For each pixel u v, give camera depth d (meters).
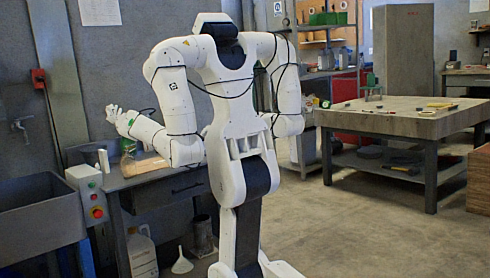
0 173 1.916
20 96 1.933
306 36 6.901
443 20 5.091
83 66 2.096
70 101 2.056
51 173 1.904
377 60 4.043
